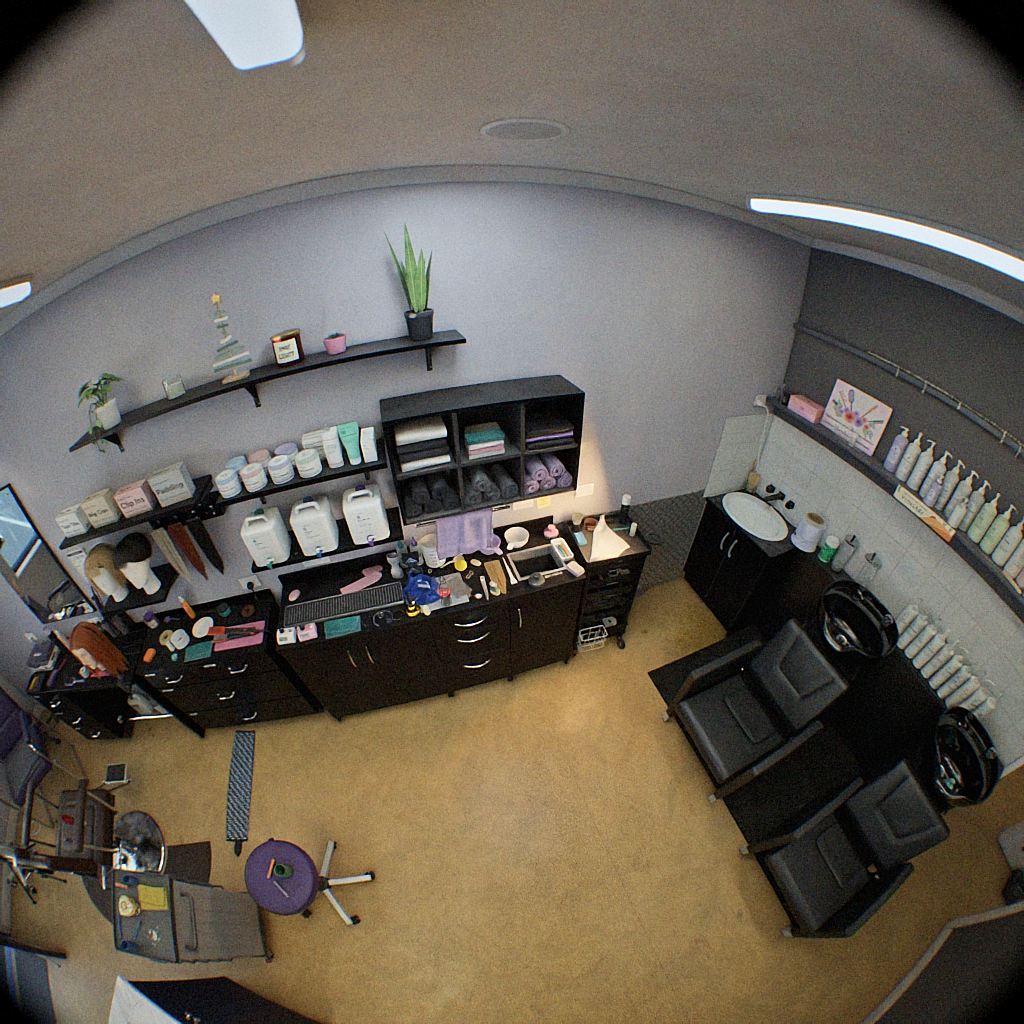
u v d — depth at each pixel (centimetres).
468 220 119.9
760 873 138.4
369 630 173.7
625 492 234.1
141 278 86.8
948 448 118.9
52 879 77.5
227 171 55.9
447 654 206.0
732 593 254.3
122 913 56.3
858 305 145.3
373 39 22.3
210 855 140.8
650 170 97.6
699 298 166.1
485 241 127.0
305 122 44.0
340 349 127.3
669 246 145.1
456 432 149.2
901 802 98.8
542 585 194.6
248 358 124.6
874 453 165.5
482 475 169.4
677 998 92.7
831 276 153.8
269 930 115.6
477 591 192.2
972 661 105.0
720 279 161.4
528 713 231.5
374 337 138.4
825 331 173.4
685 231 141.4
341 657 181.9
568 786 194.4
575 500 225.3
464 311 143.1
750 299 172.8
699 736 176.3
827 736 193.1
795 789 171.5
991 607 101.3
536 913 139.2
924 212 42.8
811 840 120.2
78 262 62.5
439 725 225.1
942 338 104.6
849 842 113.1
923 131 16.0
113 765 149.0
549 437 165.5
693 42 21.0
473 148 82.1
